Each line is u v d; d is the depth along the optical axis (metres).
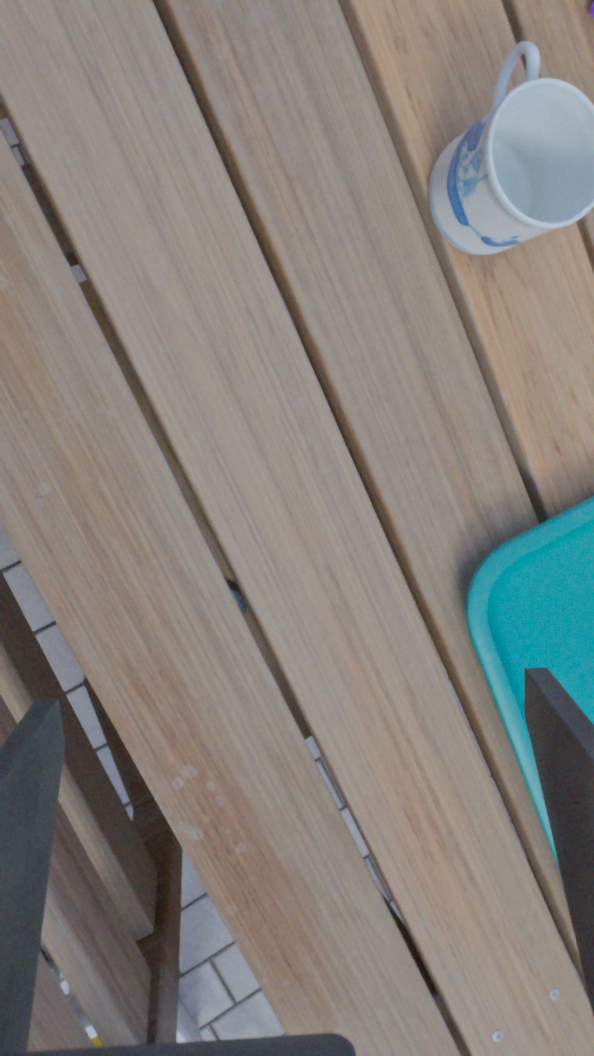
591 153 0.360
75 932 0.391
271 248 0.380
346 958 0.429
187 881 1.178
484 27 0.397
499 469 0.426
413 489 0.412
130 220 0.355
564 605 0.444
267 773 0.403
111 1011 0.399
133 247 0.357
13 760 0.126
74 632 0.367
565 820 0.130
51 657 1.084
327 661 0.407
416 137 0.392
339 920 0.425
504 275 0.414
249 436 0.382
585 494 0.444
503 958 0.460
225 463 0.380
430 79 0.391
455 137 0.398
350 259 0.388
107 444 0.362
